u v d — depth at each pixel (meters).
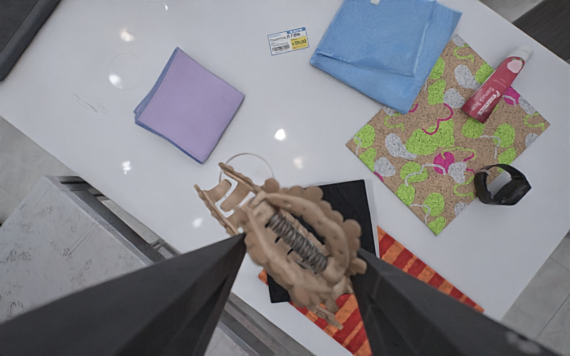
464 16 0.401
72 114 0.419
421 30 0.390
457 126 0.398
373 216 0.400
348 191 0.401
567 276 1.267
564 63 0.397
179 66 0.397
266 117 0.410
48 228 0.380
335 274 0.071
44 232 0.380
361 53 0.393
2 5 0.405
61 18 0.420
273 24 0.410
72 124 0.419
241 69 0.411
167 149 0.414
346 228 0.065
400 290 0.056
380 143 0.402
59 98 0.419
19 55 0.418
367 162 0.402
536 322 1.271
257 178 0.410
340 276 0.071
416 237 0.402
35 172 1.346
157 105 0.400
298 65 0.408
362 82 0.393
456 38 0.399
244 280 0.410
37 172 1.346
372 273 0.070
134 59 0.416
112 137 0.417
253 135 0.410
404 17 0.388
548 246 0.397
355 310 0.401
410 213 0.403
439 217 0.399
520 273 0.398
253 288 0.409
